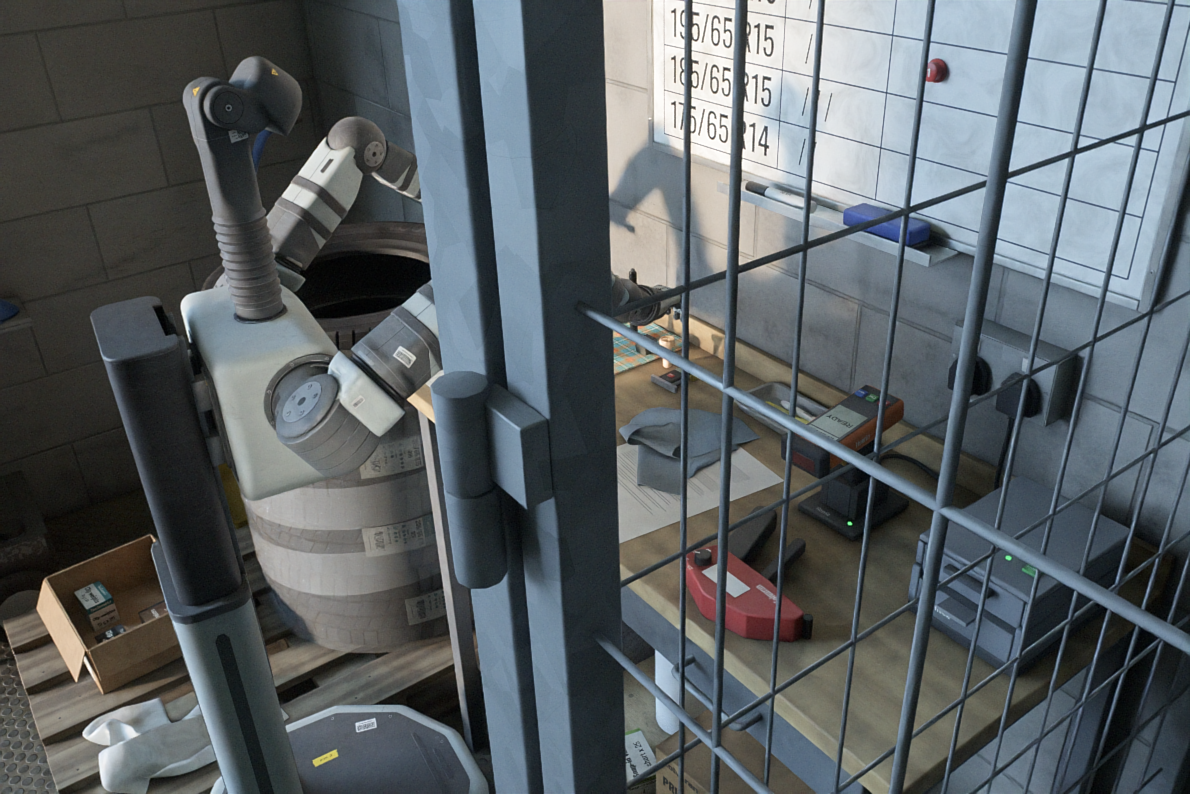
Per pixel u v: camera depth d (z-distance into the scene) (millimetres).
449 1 320
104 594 2408
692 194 1760
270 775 1579
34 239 2730
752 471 1510
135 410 1247
